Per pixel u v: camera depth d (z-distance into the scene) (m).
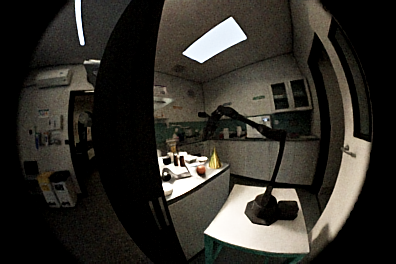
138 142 0.198
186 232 0.396
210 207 0.546
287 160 1.146
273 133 0.305
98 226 0.509
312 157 0.806
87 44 0.670
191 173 0.636
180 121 2.642
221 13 0.752
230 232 0.267
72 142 0.957
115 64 0.157
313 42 0.327
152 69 0.228
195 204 0.459
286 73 1.372
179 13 0.755
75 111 2.229
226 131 2.154
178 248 0.219
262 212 0.290
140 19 0.167
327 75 0.448
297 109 1.155
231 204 0.456
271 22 0.678
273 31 0.834
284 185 1.167
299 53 0.834
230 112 0.462
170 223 0.228
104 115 0.150
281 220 0.224
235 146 1.935
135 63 0.191
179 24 0.949
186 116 2.787
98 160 0.139
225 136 2.167
